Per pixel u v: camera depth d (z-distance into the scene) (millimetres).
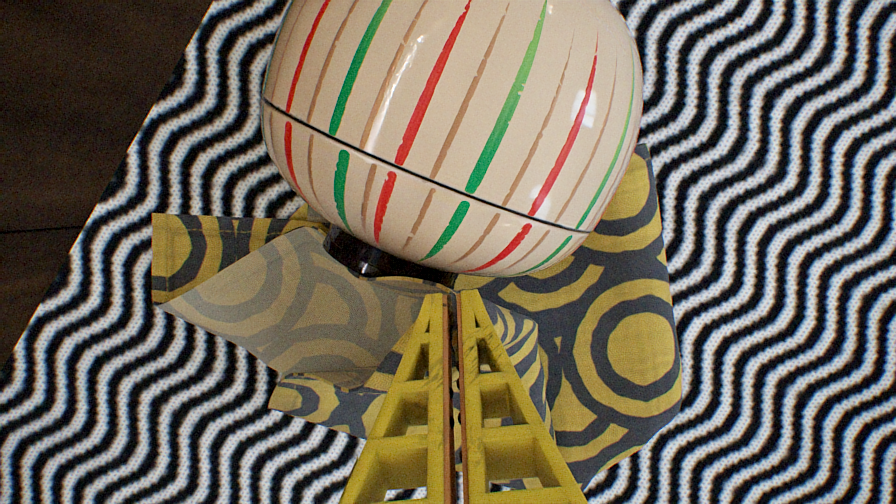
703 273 310
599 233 300
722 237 309
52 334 315
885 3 301
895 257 309
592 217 223
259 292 296
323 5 200
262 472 319
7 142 627
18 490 321
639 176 292
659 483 318
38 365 316
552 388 309
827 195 307
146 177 309
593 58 197
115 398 317
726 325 312
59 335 315
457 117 187
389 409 146
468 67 185
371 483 136
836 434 315
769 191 308
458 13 186
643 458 317
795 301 311
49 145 690
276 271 298
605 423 303
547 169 198
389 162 192
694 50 303
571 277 305
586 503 122
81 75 670
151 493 320
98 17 641
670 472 317
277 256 298
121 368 316
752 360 313
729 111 305
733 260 310
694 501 318
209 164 309
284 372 302
